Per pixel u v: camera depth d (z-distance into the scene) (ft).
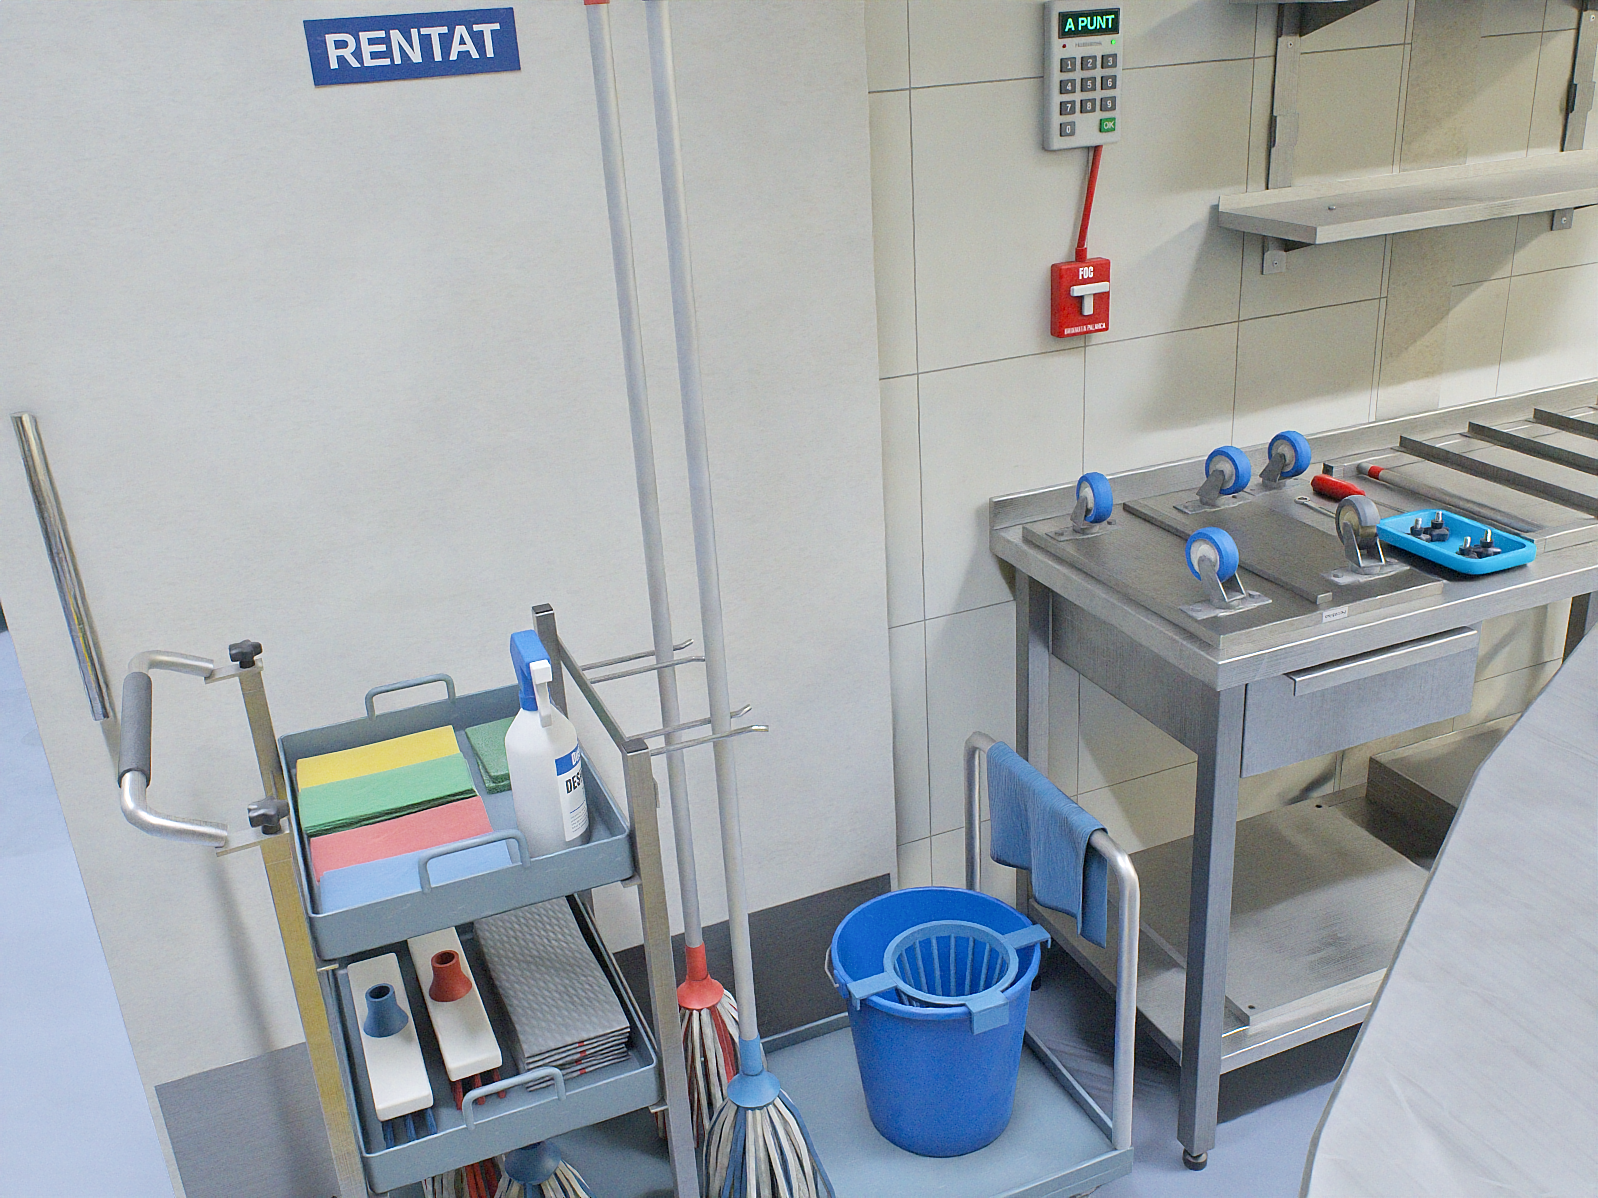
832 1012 7.955
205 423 5.694
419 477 6.091
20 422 5.261
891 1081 6.435
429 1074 5.576
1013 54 6.671
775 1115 5.914
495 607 6.415
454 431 6.083
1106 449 7.618
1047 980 8.467
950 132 6.681
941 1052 6.244
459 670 6.450
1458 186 7.617
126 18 5.140
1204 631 6.020
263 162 5.463
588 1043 5.472
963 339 7.070
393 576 6.191
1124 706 8.267
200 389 5.646
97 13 5.102
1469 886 0.466
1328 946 7.461
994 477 7.407
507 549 6.347
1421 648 6.244
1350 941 7.488
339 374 5.827
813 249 6.426
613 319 6.184
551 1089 5.458
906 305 6.890
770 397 6.586
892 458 7.140
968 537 7.469
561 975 5.803
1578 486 7.488
